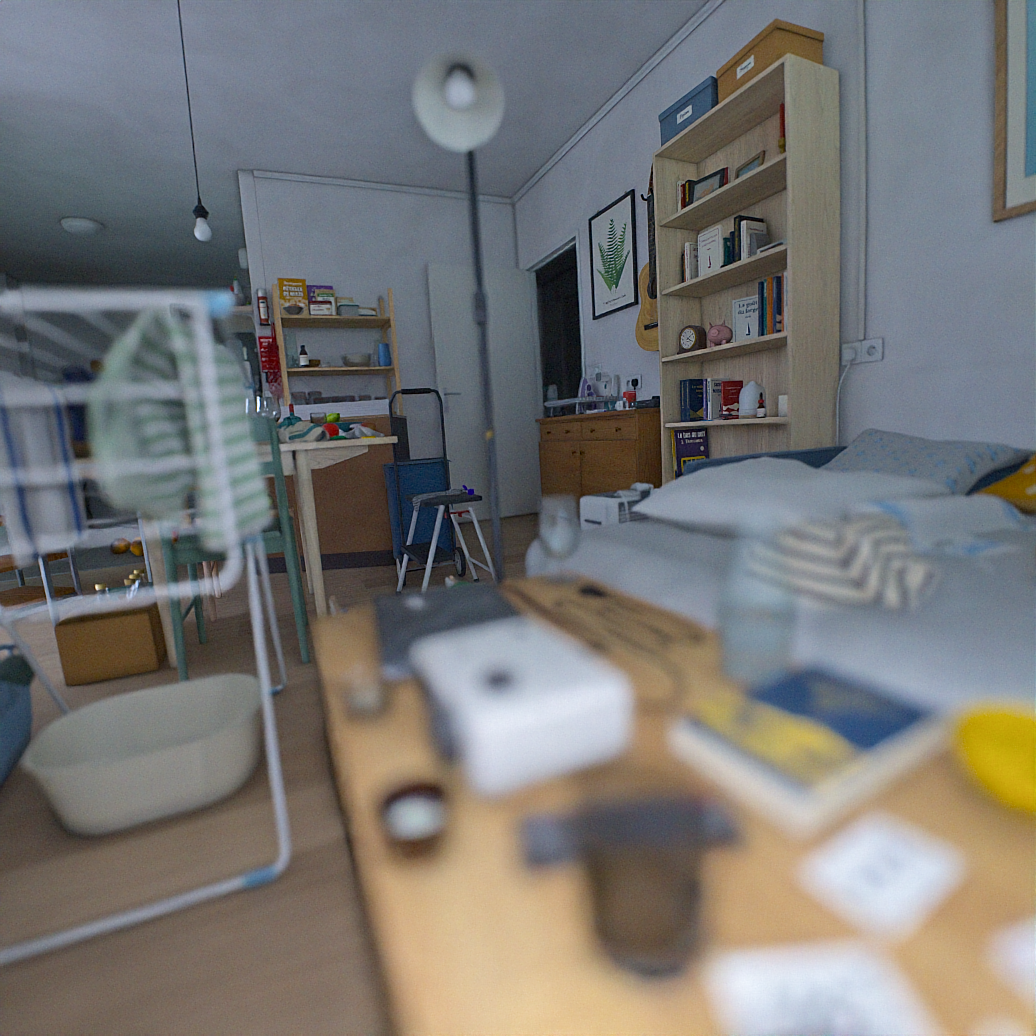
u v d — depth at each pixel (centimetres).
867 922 30.6
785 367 229.4
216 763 108.1
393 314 381.5
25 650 115.8
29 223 408.6
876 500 117.4
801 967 28.3
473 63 96.1
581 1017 25.2
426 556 224.3
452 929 32.3
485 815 42.3
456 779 47.1
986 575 89.0
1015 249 153.8
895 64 175.2
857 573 78.5
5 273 508.0
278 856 94.7
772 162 194.3
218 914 82.8
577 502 327.2
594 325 361.5
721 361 261.6
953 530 117.2
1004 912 30.1
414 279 419.4
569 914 32.9
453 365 421.9
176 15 222.9
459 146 101.5
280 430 188.0
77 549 438.8
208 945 77.3
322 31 241.3
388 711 59.7
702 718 49.0
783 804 39.1
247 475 85.2
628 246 317.4
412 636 75.8
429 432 438.9
